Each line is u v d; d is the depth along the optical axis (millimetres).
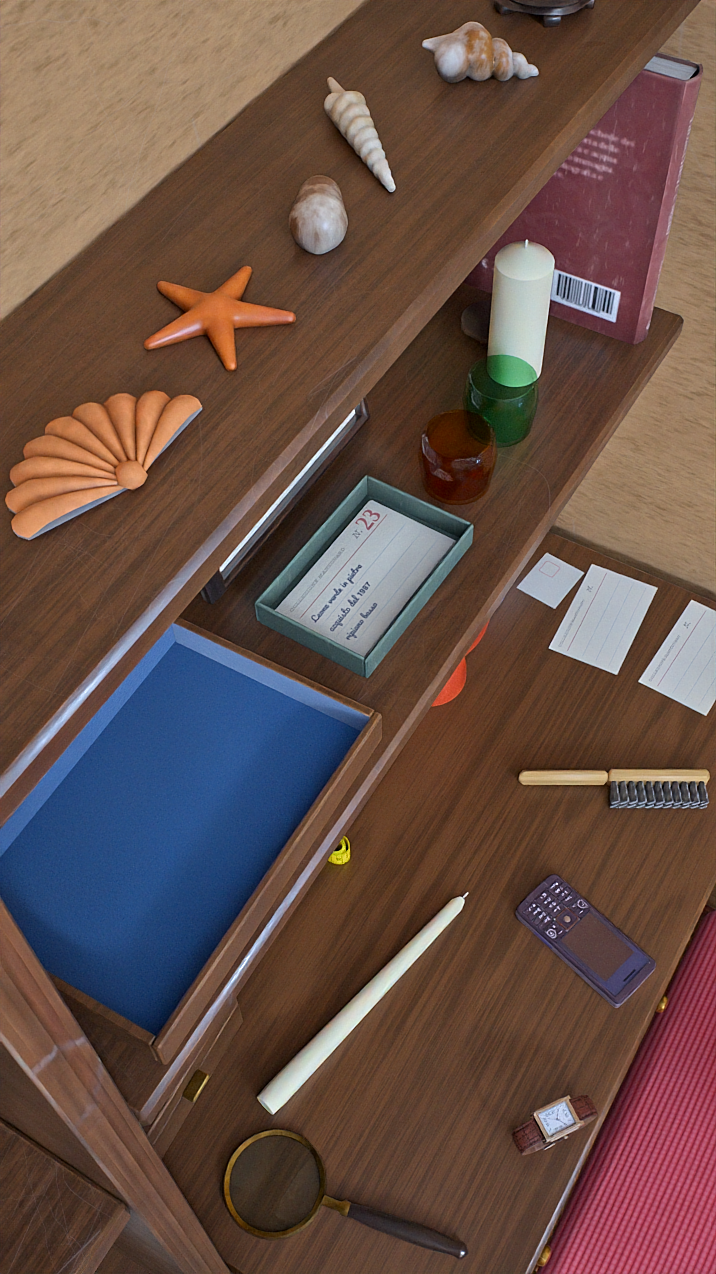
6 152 591
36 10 571
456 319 1080
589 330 1069
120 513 556
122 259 660
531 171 703
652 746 1233
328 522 920
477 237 670
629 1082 1348
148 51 650
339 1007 1086
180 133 702
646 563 1401
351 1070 1054
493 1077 1049
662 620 1323
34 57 582
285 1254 972
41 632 519
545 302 969
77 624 521
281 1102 1024
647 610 1331
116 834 790
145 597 528
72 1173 593
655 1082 1329
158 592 530
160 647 861
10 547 546
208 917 757
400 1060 1058
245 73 732
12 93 579
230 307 620
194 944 747
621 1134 1303
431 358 1052
